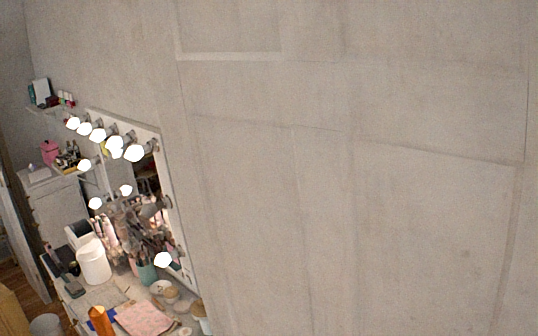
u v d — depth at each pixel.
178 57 0.919
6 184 2.694
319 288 0.895
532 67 0.476
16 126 2.946
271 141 0.833
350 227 0.781
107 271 1.921
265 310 1.060
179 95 0.959
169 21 0.891
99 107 1.932
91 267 1.857
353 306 0.851
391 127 0.652
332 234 0.814
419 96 0.602
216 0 0.787
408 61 0.597
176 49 0.913
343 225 0.788
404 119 0.632
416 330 0.764
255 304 1.079
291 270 0.935
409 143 0.643
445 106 0.580
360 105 0.673
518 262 0.580
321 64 0.691
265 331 1.100
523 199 0.545
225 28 0.799
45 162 2.713
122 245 1.858
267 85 0.782
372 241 0.760
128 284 1.883
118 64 1.599
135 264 1.845
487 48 0.513
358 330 0.876
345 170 0.741
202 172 1.020
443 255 0.671
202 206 1.059
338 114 0.707
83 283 1.912
